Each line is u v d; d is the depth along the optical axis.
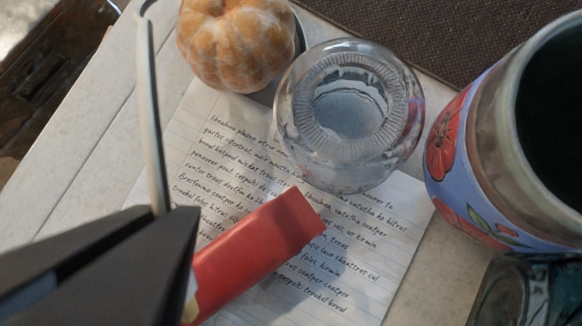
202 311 0.240
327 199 0.265
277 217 0.244
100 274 0.068
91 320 0.052
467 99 0.172
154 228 0.097
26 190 0.282
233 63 0.230
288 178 0.268
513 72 0.138
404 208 0.260
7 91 0.803
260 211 0.244
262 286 0.260
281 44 0.235
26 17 0.751
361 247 0.259
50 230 0.276
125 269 0.070
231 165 0.273
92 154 0.282
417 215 0.259
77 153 0.283
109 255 0.077
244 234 0.242
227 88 0.251
